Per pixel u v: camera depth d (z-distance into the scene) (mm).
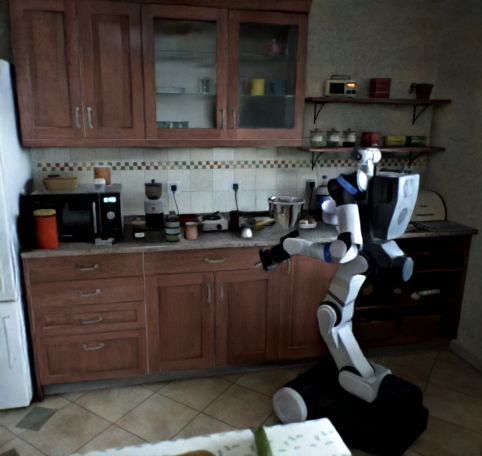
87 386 2624
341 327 2324
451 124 3050
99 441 2209
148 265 2455
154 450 1131
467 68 2884
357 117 3125
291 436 1187
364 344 2957
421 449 2181
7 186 2189
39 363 2454
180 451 1128
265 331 2725
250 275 2604
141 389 2636
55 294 2382
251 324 2684
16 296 2260
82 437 2235
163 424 2337
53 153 2741
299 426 1226
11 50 2567
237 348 2705
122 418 2380
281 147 3048
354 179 1846
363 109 3120
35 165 2743
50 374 2492
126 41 2394
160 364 2616
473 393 2634
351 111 3104
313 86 3003
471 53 2845
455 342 3094
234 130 2629
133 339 2548
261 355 2751
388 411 2122
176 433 2271
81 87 2404
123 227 2812
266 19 2517
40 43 2302
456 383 2733
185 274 2515
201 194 3006
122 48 2394
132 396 2569
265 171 3065
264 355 2755
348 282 2161
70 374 2512
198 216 3024
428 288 3193
